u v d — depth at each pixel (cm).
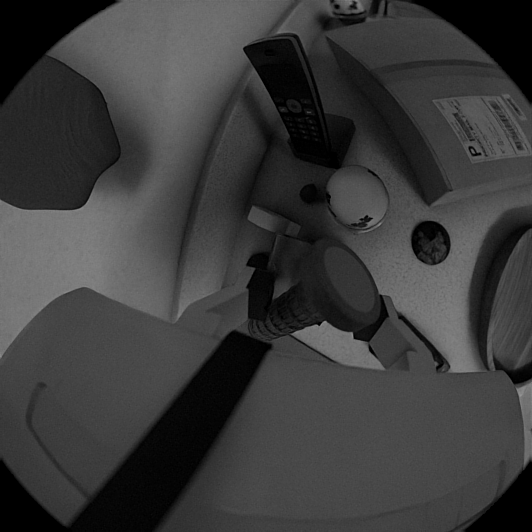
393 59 7.6
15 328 8.0
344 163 21.4
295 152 23.1
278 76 10.4
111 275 18.6
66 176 6.0
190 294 29.7
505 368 10.6
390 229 20.2
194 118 16.6
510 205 9.4
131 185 15.8
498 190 10.2
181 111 14.8
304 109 13.7
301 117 15.2
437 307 18.1
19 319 8.5
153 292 25.5
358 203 13.3
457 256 15.9
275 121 24.1
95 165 7.1
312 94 11.4
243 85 16.4
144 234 20.3
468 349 15.6
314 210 24.9
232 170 23.9
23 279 8.5
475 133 6.5
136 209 17.8
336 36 9.1
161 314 28.6
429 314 18.8
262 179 28.1
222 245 30.5
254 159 25.9
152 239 21.6
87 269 15.5
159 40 6.1
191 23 6.0
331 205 15.7
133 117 11.3
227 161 22.4
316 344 28.0
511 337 10.5
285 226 24.6
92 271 16.1
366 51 8.7
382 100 12.9
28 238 8.1
